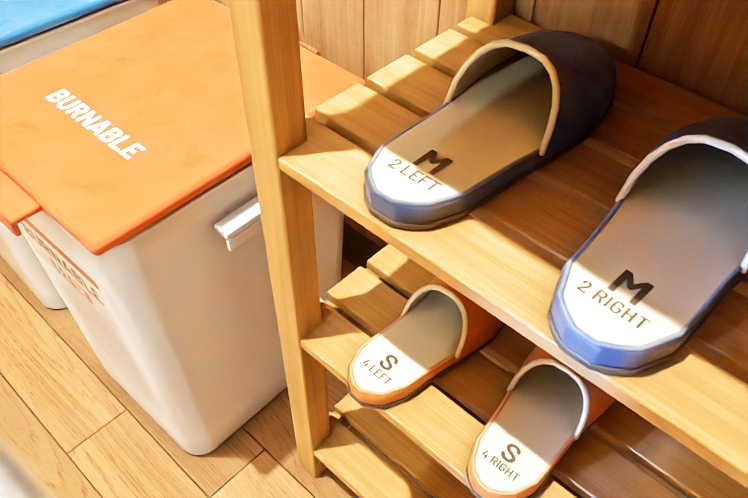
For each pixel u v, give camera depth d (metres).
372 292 0.708
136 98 0.683
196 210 0.624
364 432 0.850
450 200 0.445
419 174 0.461
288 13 0.436
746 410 0.366
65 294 0.824
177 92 0.690
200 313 0.716
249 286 0.758
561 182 0.487
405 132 0.492
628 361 0.370
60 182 0.599
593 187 0.483
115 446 0.915
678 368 0.383
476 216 0.476
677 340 0.373
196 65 0.723
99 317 0.749
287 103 0.479
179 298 0.675
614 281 0.399
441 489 0.801
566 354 0.392
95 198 0.586
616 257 0.414
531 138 0.493
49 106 0.673
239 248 0.706
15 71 0.713
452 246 0.444
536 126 0.504
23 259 0.967
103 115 0.664
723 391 0.374
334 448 0.835
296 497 0.871
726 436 0.356
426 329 0.657
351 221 1.062
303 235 0.577
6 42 0.766
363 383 0.612
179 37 0.760
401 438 0.844
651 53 0.575
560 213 0.465
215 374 0.805
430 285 0.645
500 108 0.519
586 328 0.375
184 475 0.889
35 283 1.011
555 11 0.616
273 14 0.427
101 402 0.959
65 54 0.735
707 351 0.397
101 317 0.740
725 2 0.513
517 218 0.462
